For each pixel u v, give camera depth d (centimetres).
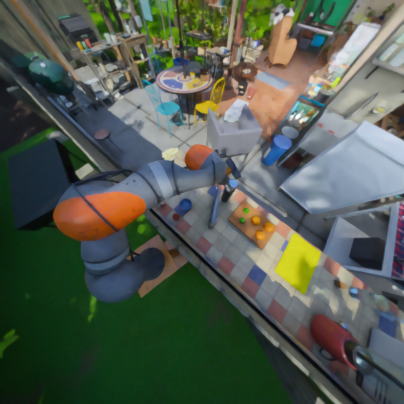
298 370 45.9
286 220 177.8
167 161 33.8
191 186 36.9
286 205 187.5
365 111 132.0
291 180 166.1
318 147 151.7
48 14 271.1
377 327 62.7
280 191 197.2
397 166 84.7
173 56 346.8
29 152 123.6
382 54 98.7
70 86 201.5
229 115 207.2
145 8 309.1
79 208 21.5
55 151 124.7
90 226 22.0
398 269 84.6
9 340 83.6
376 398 48.0
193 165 39.4
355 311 65.5
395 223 100.0
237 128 184.9
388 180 92.5
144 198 29.2
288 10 278.6
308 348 59.1
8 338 83.4
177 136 241.6
